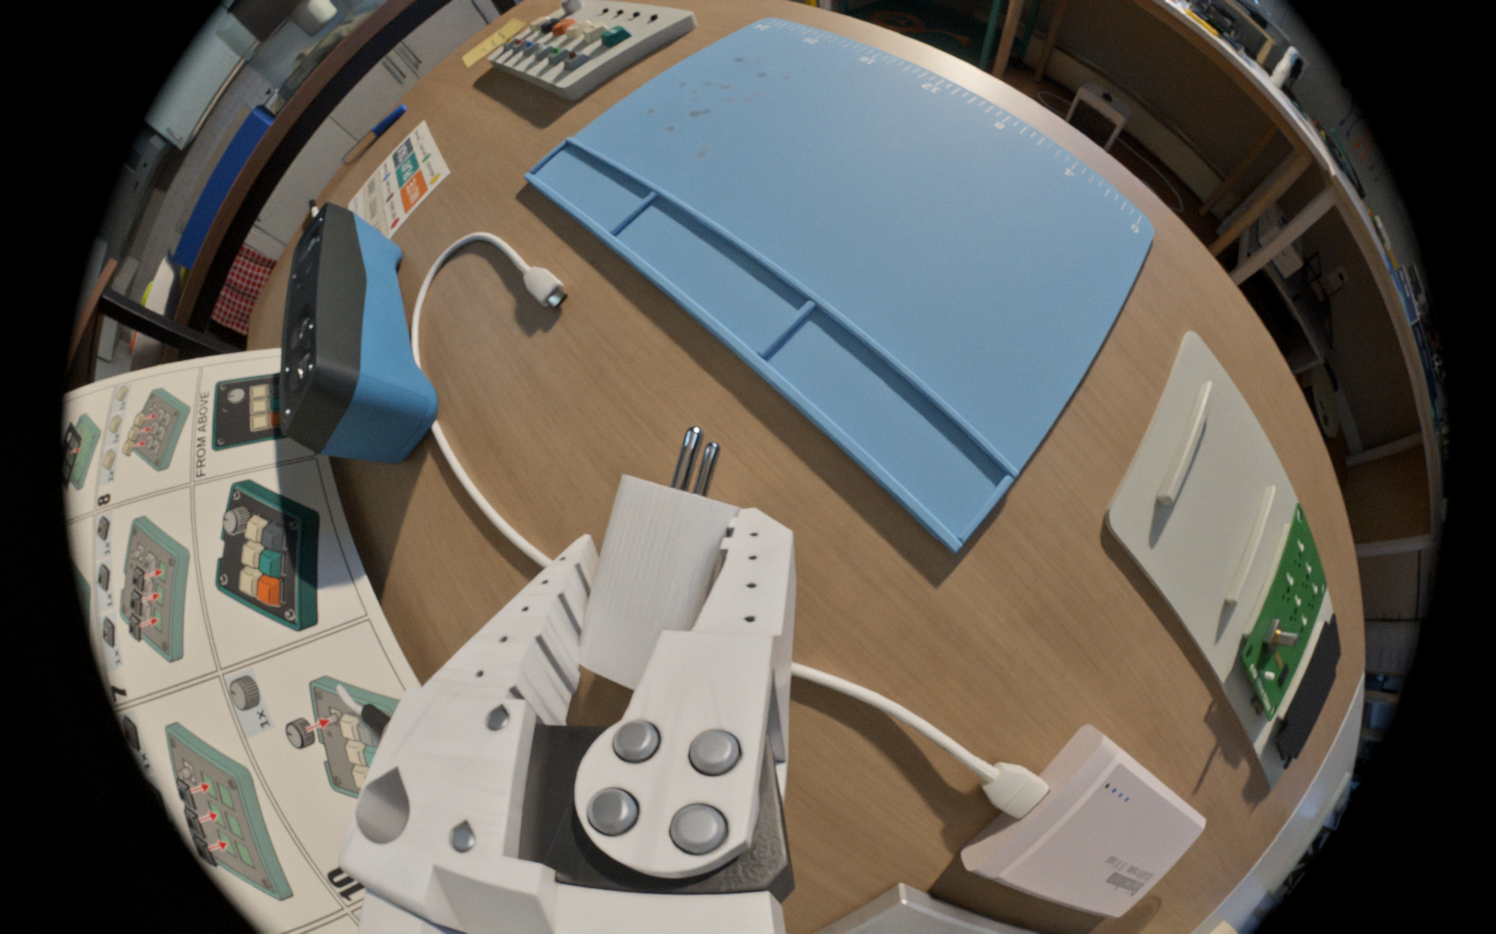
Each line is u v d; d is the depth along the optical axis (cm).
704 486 12.0
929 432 12.4
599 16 20.1
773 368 13.5
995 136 14.1
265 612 8.3
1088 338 12.0
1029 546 11.5
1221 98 43.2
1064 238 12.8
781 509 12.9
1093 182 13.0
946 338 12.8
